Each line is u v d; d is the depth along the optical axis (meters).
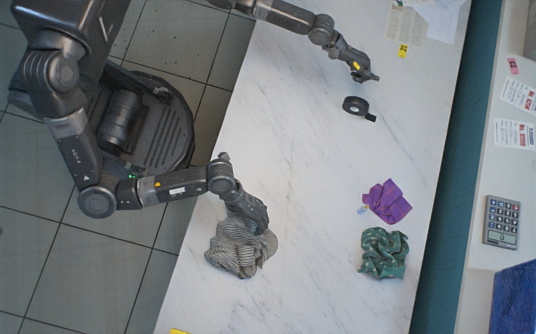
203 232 1.611
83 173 1.288
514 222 1.616
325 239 1.655
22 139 2.366
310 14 1.555
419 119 1.810
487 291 1.569
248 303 1.573
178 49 2.582
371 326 1.602
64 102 1.189
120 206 1.346
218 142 1.693
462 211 1.724
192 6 2.655
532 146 1.718
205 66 2.577
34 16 1.151
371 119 1.785
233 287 1.579
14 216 2.274
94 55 1.282
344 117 1.775
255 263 1.575
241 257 1.542
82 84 1.508
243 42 2.639
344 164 1.730
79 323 2.195
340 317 1.597
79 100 1.227
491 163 1.683
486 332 1.536
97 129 2.127
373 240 1.651
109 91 2.216
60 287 2.222
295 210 1.667
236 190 1.381
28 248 2.247
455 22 1.935
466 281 1.569
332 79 1.807
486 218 1.612
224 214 1.634
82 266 2.256
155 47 2.569
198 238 1.604
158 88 2.248
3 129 2.366
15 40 2.485
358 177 1.724
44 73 1.140
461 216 1.721
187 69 2.560
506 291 1.483
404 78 1.845
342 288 1.621
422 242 1.694
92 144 1.285
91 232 2.299
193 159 2.445
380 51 1.861
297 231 1.650
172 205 2.377
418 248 1.687
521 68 1.795
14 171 2.324
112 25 1.340
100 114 2.184
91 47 1.243
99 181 1.327
